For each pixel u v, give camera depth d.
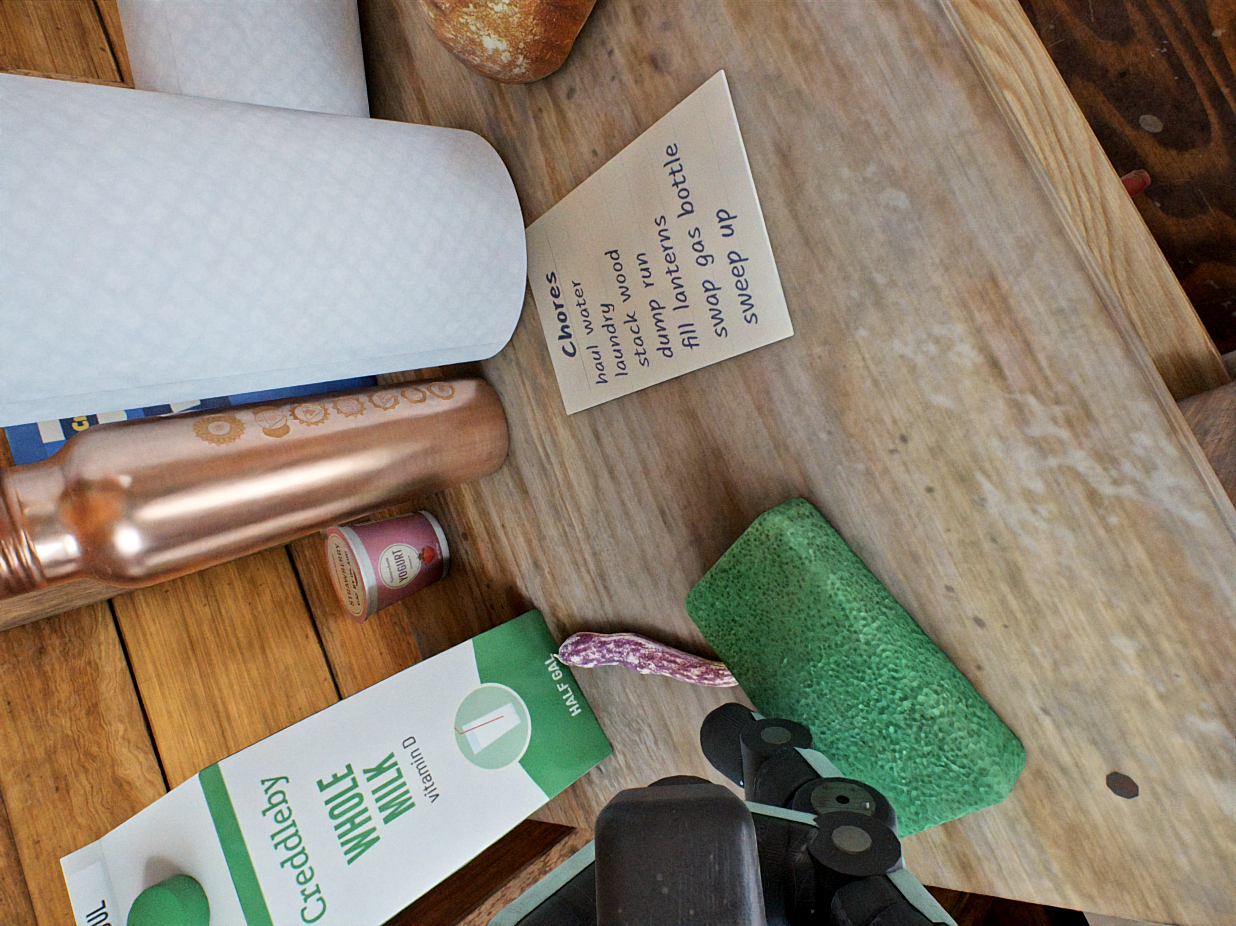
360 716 0.319
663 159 0.249
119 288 0.219
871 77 0.189
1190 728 0.168
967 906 0.877
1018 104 0.684
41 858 0.505
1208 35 0.678
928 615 0.214
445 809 0.315
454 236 0.296
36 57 0.714
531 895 0.137
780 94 0.210
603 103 0.267
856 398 0.215
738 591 0.241
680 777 0.173
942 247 0.185
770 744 0.210
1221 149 0.690
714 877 0.066
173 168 0.227
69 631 0.561
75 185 0.208
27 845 0.503
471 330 0.328
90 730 0.547
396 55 0.377
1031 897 0.209
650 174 0.255
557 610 0.385
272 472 0.290
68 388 0.229
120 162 0.217
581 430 0.328
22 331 0.207
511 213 0.316
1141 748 0.177
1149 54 0.714
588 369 0.310
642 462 0.300
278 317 0.258
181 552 0.272
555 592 0.382
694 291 0.252
